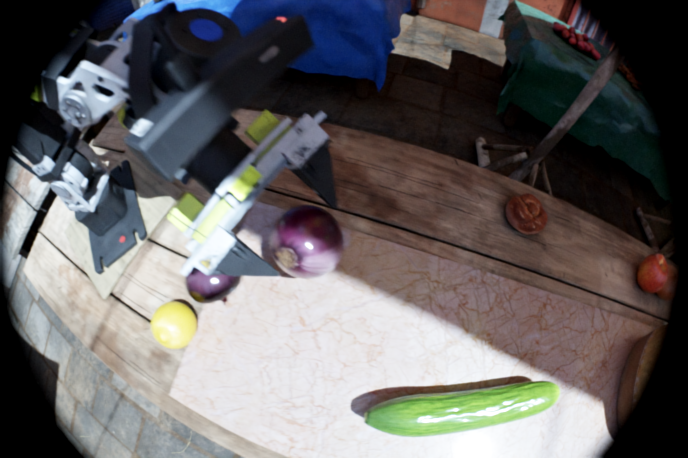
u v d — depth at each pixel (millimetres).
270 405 330
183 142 127
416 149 492
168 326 306
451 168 475
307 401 333
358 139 503
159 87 178
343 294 390
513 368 336
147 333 369
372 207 446
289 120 262
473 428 273
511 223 420
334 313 380
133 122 203
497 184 462
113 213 407
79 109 167
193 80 126
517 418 269
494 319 367
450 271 398
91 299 388
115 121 580
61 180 285
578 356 330
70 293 391
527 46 990
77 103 160
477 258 408
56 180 280
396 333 367
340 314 379
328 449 305
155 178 474
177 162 129
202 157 233
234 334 369
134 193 451
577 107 652
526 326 359
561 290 380
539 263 401
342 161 483
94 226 391
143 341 363
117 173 475
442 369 344
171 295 393
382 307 381
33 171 264
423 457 295
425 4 2046
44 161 240
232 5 1143
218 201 259
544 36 980
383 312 379
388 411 284
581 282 383
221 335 368
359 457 300
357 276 400
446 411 277
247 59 135
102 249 406
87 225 379
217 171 240
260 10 1133
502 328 361
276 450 304
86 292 393
